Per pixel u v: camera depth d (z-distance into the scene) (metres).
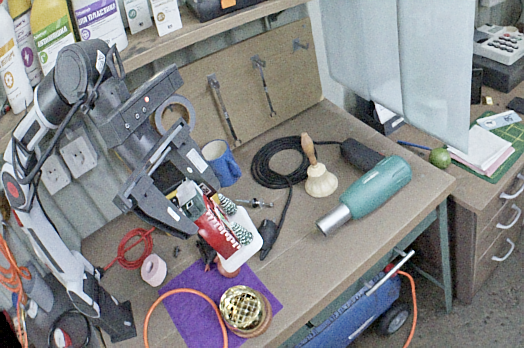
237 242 0.292
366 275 0.610
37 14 0.165
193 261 0.439
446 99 1.304
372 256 0.577
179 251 0.443
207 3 0.460
